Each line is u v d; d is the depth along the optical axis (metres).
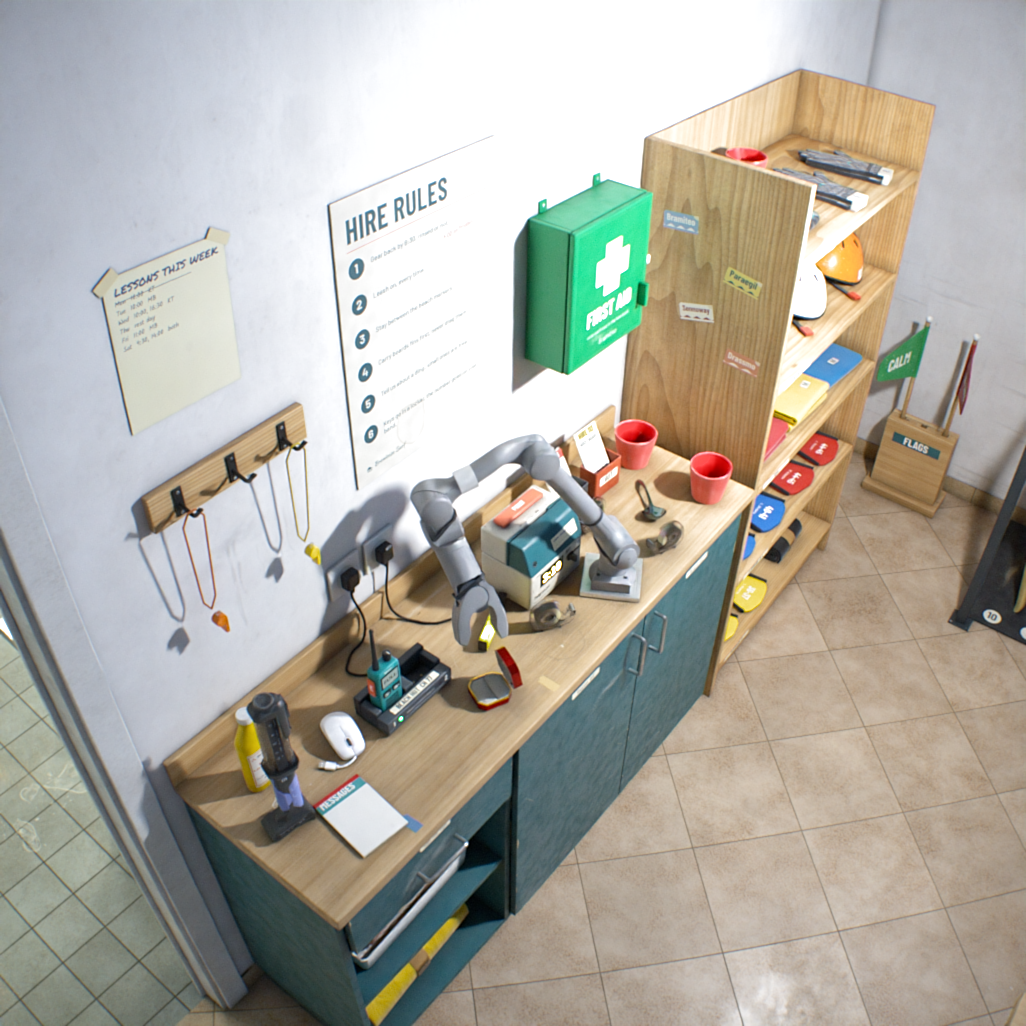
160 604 1.619
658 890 2.641
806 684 3.213
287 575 1.869
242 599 1.789
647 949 2.506
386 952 2.075
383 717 1.916
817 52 2.865
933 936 2.519
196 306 1.425
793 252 2.178
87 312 1.276
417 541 2.194
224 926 2.183
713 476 2.527
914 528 3.822
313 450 1.784
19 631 1.469
